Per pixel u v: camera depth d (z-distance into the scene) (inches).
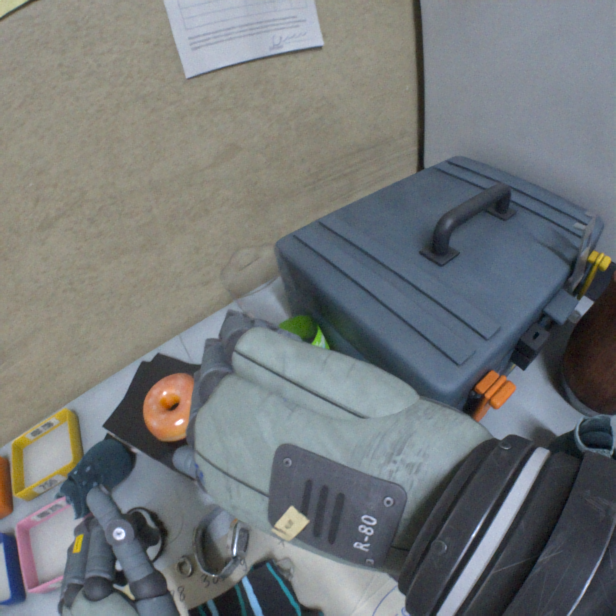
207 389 4.56
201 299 21.62
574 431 9.44
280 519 3.67
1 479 14.42
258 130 17.06
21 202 12.07
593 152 12.43
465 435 3.11
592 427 9.15
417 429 3.21
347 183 22.80
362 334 11.71
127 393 17.80
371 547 3.10
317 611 9.77
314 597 10.39
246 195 19.13
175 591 10.99
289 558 11.61
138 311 19.33
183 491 14.23
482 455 2.84
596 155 12.36
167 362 19.06
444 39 15.86
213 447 4.22
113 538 5.56
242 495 4.01
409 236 14.10
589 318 11.40
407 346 10.35
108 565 5.33
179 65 12.76
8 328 14.63
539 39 11.15
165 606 5.15
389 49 17.75
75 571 5.17
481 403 10.06
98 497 5.88
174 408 16.66
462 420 3.29
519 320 10.12
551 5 9.27
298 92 16.82
